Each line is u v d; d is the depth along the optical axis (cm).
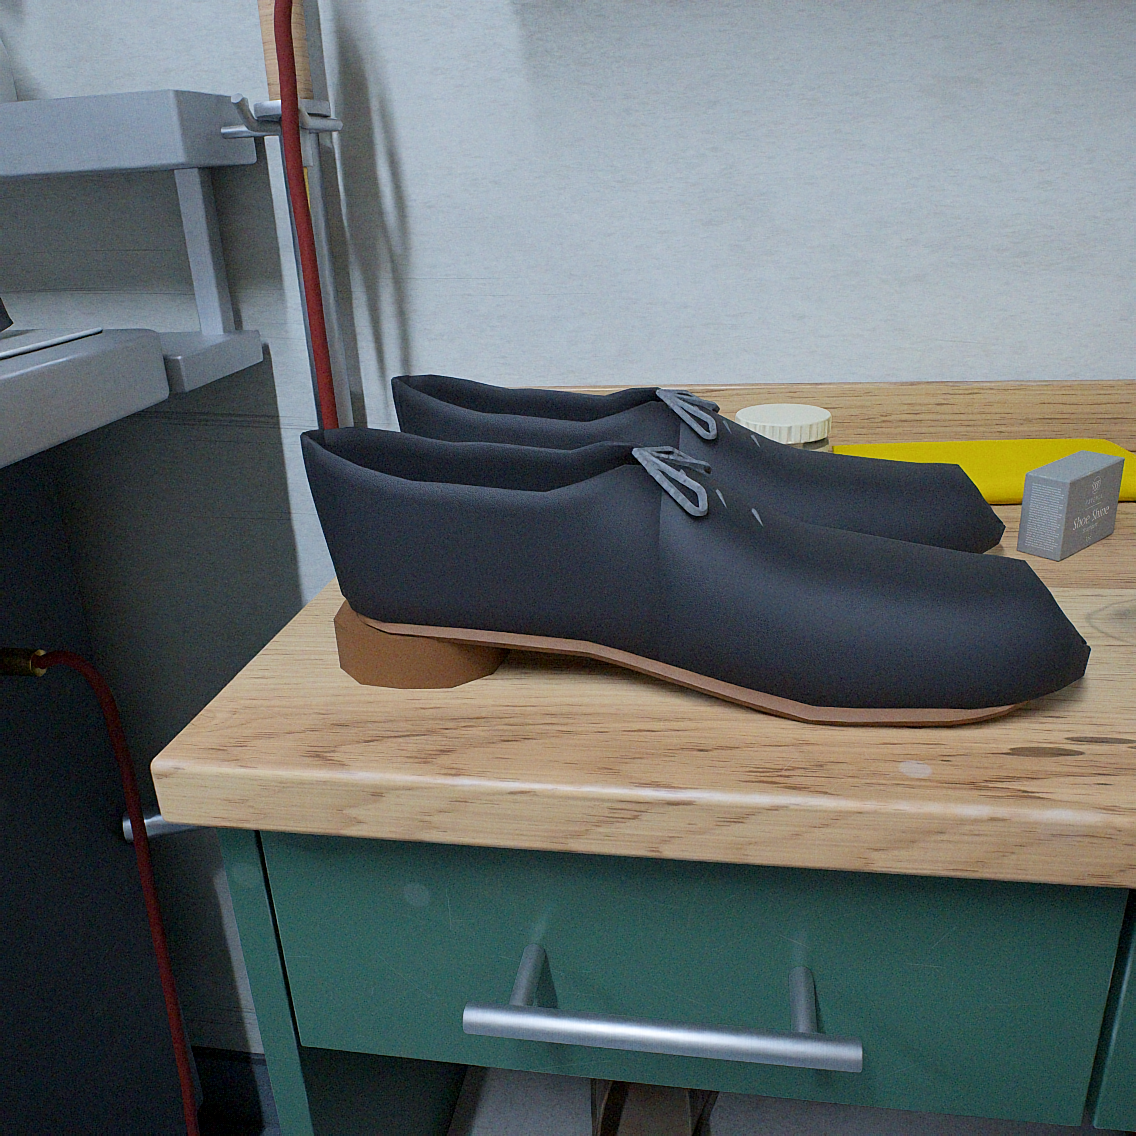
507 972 43.3
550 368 77.3
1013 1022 39.8
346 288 77.7
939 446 68.2
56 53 74.8
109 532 89.5
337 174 74.6
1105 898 37.0
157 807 86.1
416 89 71.5
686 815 35.2
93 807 81.5
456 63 70.4
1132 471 61.1
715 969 41.3
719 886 39.7
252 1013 109.0
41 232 80.2
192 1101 85.5
